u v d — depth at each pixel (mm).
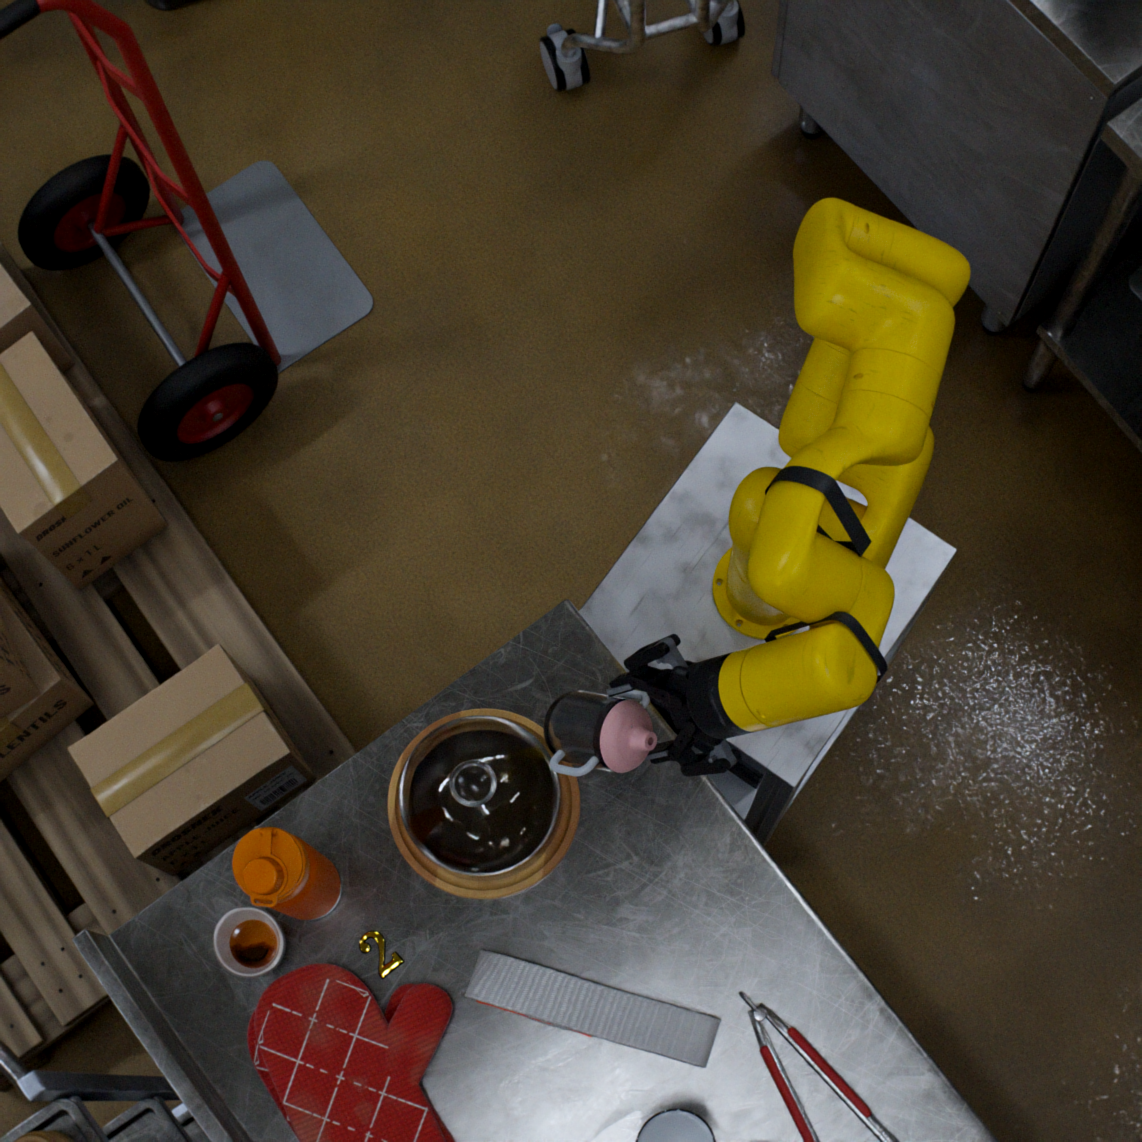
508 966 1725
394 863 1807
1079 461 2830
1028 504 2812
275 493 2868
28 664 2473
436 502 2852
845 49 2596
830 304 1536
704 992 1756
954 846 2656
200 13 3159
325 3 3150
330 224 3009
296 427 2901
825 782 2695
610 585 2085
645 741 1646
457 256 2980
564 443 2873
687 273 2954
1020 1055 2555
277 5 3154
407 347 2934
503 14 3125
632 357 2913
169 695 2411
